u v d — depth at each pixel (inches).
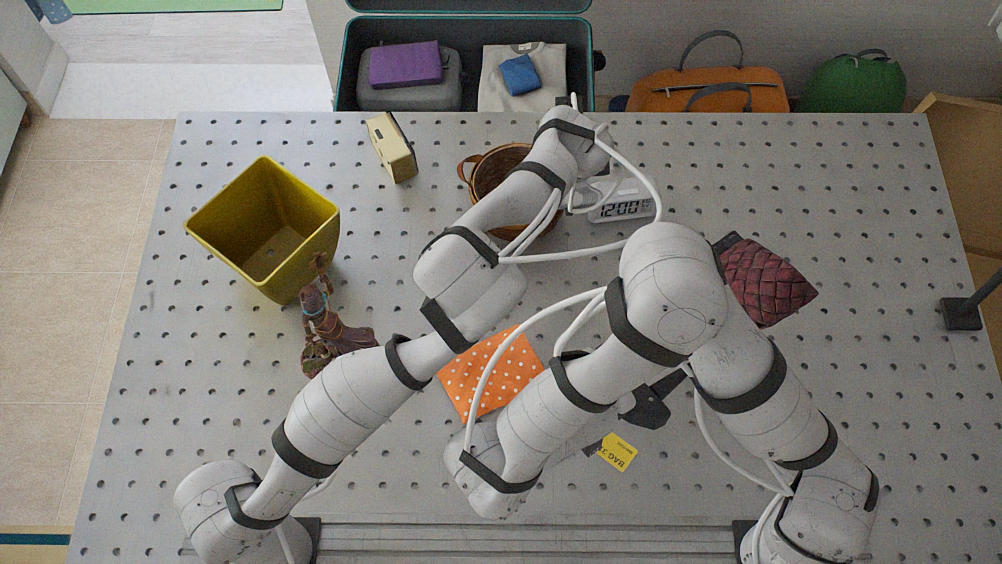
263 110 110.93
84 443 89.83
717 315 29.08
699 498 52.97
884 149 65.68
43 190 105.24
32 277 99.40
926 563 51.05
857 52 99.45
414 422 55.41
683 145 65.97
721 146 65.90
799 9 93.68
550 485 53.40
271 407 55.95
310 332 51.48
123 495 53.24
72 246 101.38
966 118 86.63
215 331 58.60
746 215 62.88
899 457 54.14
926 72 102.31
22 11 105.44
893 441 54.64
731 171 64.77
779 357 33.34
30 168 106.84
